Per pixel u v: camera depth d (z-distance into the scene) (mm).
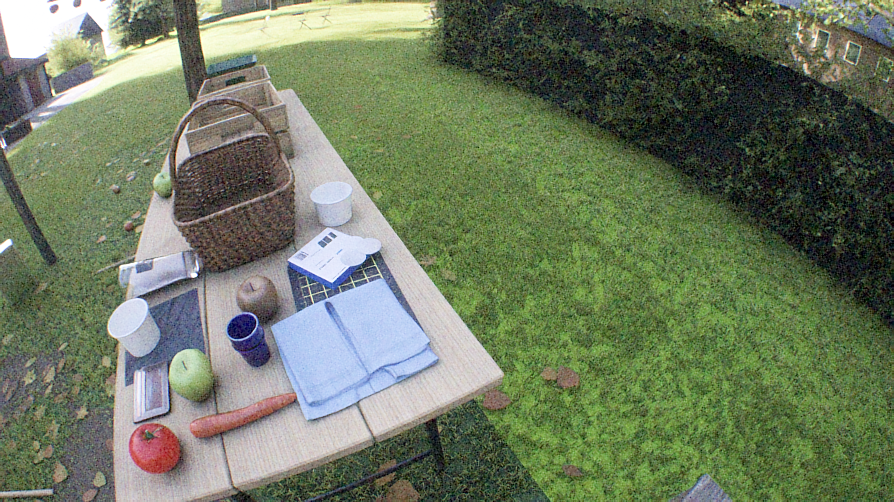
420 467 1044
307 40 8774
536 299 1645
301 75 5048
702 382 1268
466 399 491
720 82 2197
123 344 440
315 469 1022
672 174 2723
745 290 1673
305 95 4163
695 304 1610
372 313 572
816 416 1029
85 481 749
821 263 1837
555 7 3328
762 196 2190
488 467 1066
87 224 2024
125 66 14038
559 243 1962
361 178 2427
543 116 3556
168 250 685
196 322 540
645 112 2728
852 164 1460
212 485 338
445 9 5038
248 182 869
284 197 628
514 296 1650
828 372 1187
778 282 1702
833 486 754
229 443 389
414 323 557
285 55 6817
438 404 466
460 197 2233
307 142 1117
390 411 455
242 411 410
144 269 546
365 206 825
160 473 312
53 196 2391
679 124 2675
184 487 326
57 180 2688
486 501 974
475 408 1240
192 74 2196
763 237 2051
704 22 1851
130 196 2354
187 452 365
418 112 3433
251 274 642
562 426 1177
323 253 664
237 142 810
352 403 455
